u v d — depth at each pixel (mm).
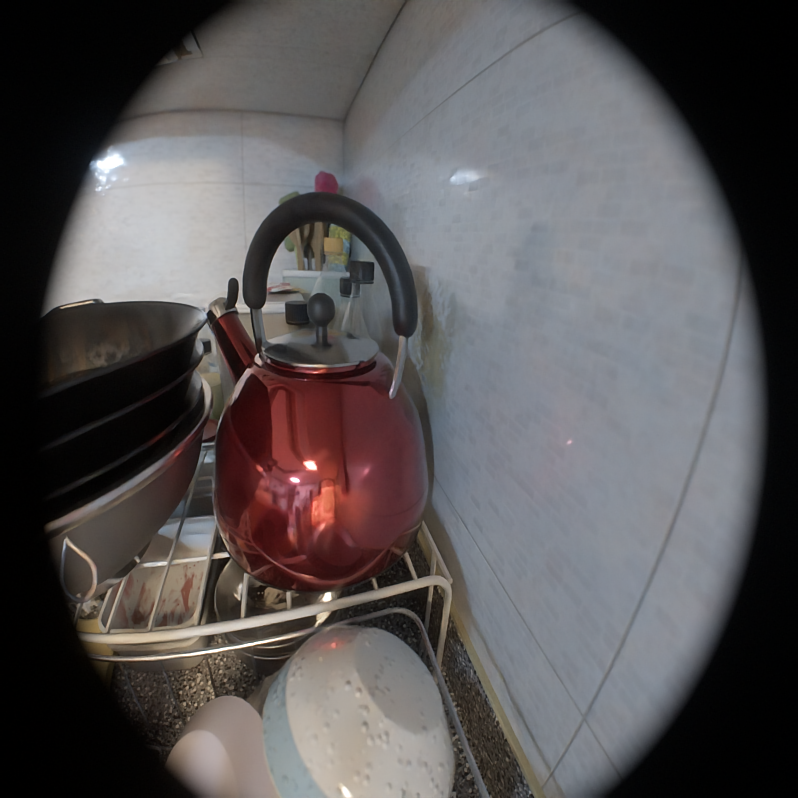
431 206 327
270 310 498
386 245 237
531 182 189
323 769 132
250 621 229
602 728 151
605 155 138
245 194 777
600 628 156
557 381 181
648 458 131
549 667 194
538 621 204
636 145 122
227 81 554
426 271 349
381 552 261
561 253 172
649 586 131
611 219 140
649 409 130
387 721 149
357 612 392
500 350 231
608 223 142
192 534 403
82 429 150
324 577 246
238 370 328
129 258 729
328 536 237
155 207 716
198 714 206
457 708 308
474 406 270
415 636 371
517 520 223
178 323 308
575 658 173
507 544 235
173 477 223
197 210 752
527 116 185
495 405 241
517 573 225
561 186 167
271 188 793
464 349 280
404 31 363
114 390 168
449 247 296
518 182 200
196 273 796
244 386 262
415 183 363
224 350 332
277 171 784
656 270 122
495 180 223
